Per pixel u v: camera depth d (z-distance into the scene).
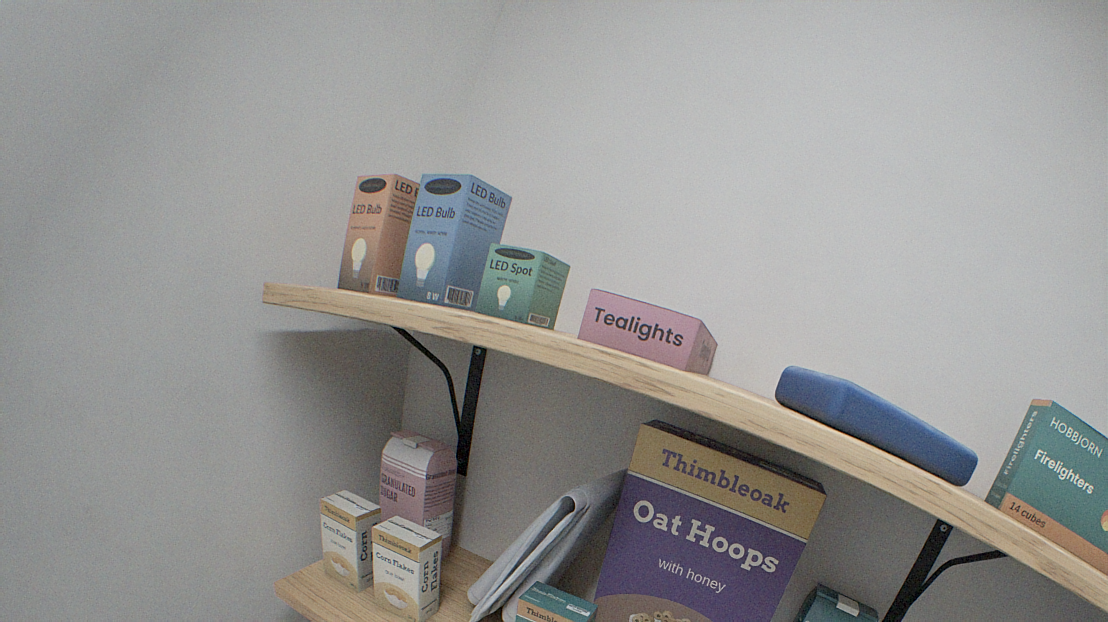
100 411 0.179
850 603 0.461
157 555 0.271
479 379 0.512
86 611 0.206
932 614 0.517
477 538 0.614
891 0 0.238
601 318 0.268
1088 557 0.298
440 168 0.391
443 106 0.334
